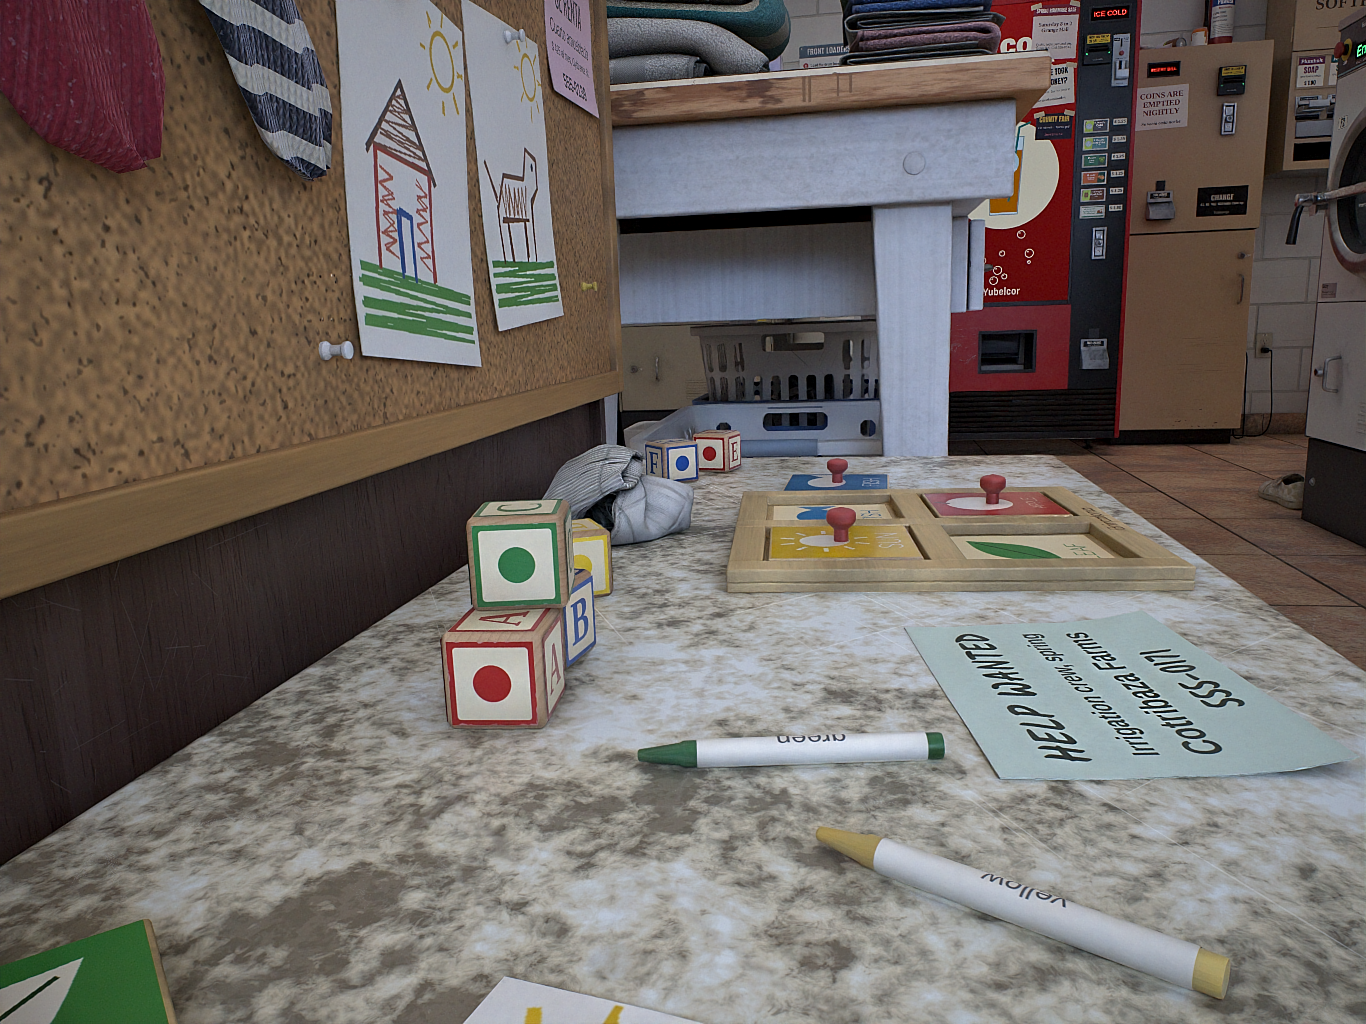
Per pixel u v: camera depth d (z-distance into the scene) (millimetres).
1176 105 4085
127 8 292
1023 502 612
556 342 774
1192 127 4092
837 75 991
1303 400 4573
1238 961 198
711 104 1019
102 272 304
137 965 196
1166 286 4234
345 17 449
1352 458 2521
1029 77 962
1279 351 4549
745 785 280
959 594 461
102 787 337
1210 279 4198
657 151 1066
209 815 273
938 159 1019
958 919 215
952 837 248
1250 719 304
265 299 389
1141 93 4099
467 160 594
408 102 514
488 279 629
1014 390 4377
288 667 449
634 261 1301
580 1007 190
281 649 444
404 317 503
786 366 1881
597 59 893
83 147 282
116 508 300
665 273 1298
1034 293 4034
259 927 221
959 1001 189
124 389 314
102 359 304
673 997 193
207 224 354
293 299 409
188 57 344
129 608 350
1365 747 290
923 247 1057
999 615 427
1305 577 2223
